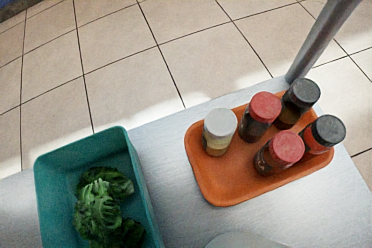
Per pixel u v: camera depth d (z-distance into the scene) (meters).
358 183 0.326
